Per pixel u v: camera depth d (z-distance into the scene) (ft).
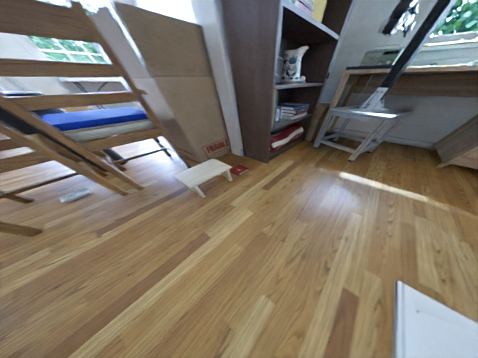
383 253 1.793
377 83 3.970
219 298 1.433
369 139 3.107
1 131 1.443
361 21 3.470
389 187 2.885
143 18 1.600
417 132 4.361
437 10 1.964
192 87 2.438
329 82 4.734
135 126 2.309
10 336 1.227
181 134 2.934
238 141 3.610
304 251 1.820
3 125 1.431
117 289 1.499
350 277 1.578
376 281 1.545
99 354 1.143
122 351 1.155
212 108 2.979
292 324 1.277
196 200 2.604
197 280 1.563
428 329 1.219
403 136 4.634
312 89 3.676
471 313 1.331
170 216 2.301
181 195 2.720
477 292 1.461
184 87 2.341
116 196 2.707
